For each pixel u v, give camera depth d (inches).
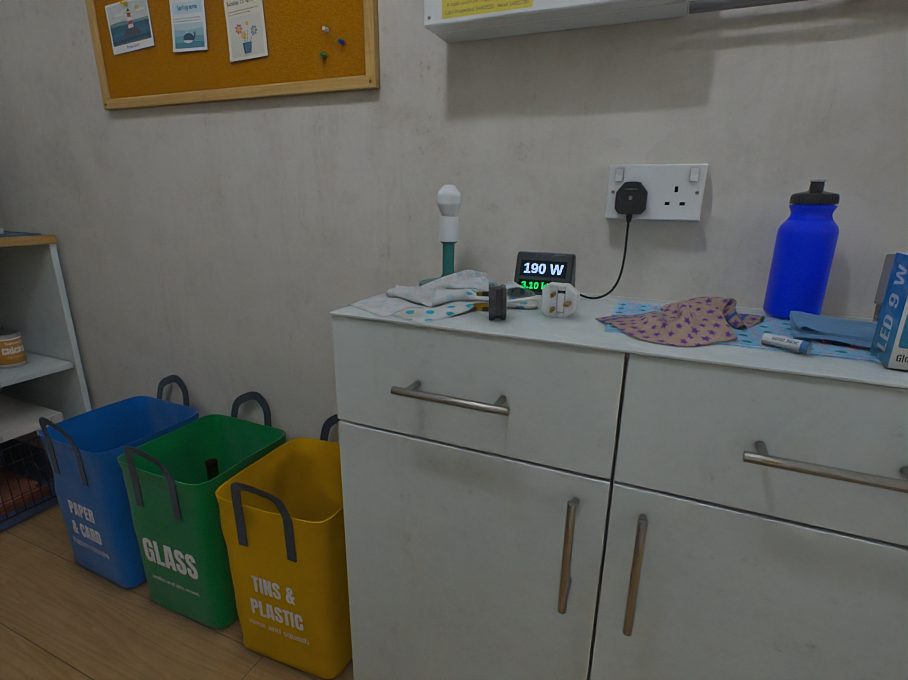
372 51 36.42
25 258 59.92
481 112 35.10
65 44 49.88
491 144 35.40
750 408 20.88
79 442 52.48
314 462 48.43
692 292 32.65
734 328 25.93
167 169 48.72
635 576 23.18
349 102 39.00
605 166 32.78
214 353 52.95
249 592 40.54
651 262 33.18
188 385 56.11
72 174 54.66
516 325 26.13
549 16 29.21
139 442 47.43
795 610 22.32
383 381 28.30
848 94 26.97
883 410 19.00
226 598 44.58
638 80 30.75
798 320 24.95
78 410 64.06
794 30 27.17
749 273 31.05
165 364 56.79
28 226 60.50
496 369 25.21
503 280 37.71
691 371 21.44
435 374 26.76
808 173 28.56
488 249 37.55
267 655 42.24
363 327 27.88
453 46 34.69
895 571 20.28
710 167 30.42
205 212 48.18
